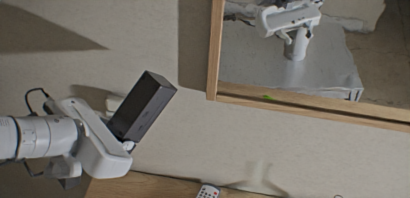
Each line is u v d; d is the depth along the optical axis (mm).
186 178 1279
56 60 1039
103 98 1103
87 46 992
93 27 951
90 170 805
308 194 1231
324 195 1221
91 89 1087
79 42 988
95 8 916
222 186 1275
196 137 1144
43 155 779
